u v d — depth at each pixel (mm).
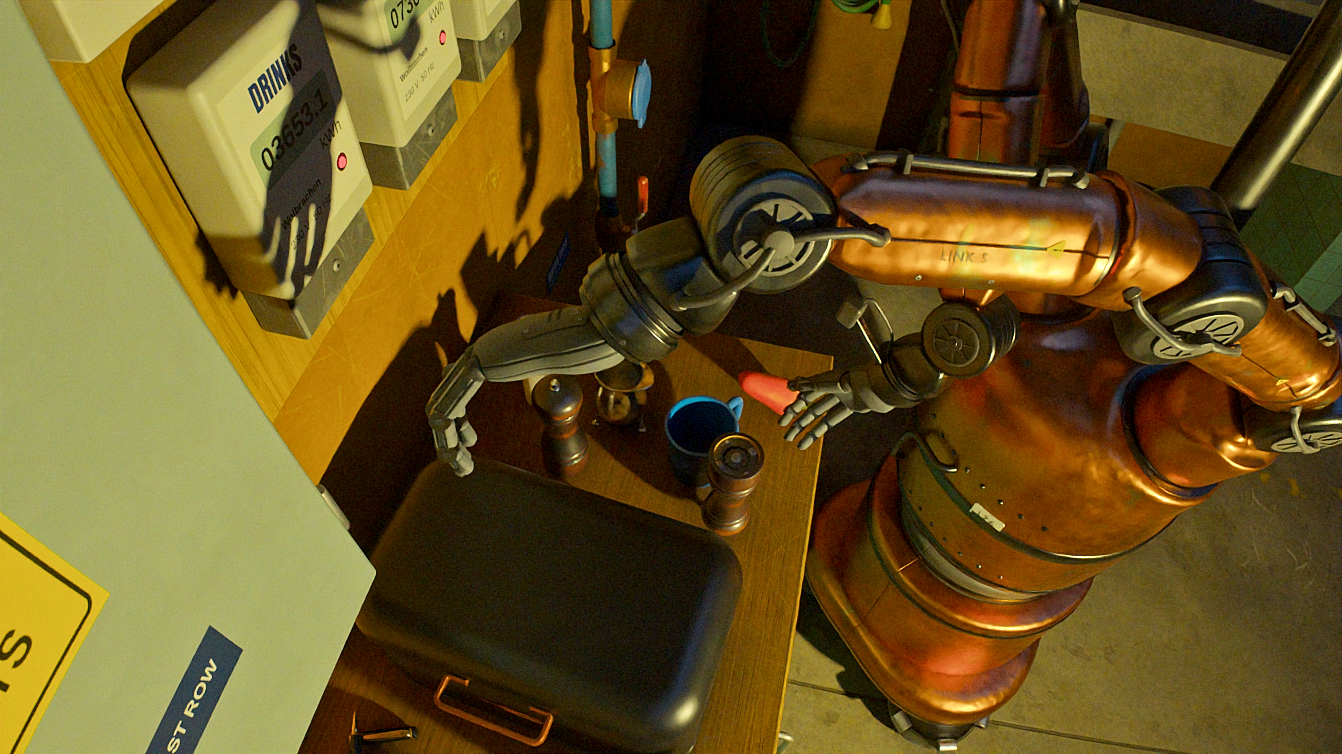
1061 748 1486
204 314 488
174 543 323
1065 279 425
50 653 258
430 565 659
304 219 492
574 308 437
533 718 681
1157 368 839
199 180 425
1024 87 545
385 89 561
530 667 613
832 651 1599
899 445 1047
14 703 241
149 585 311
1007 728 1510
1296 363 543
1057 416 819
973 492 933
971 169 394
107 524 281
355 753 699
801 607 1654
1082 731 1507
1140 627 1644
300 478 420
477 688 657
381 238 702
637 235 425
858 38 2321
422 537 674
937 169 398
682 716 604
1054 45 604
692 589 657
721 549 686
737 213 374
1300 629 1641
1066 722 1518
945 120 602
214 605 359
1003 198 397
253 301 524
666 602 649
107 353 268
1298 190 2121
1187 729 1507
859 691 1550
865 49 2344
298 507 423
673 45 1943
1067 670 1584
